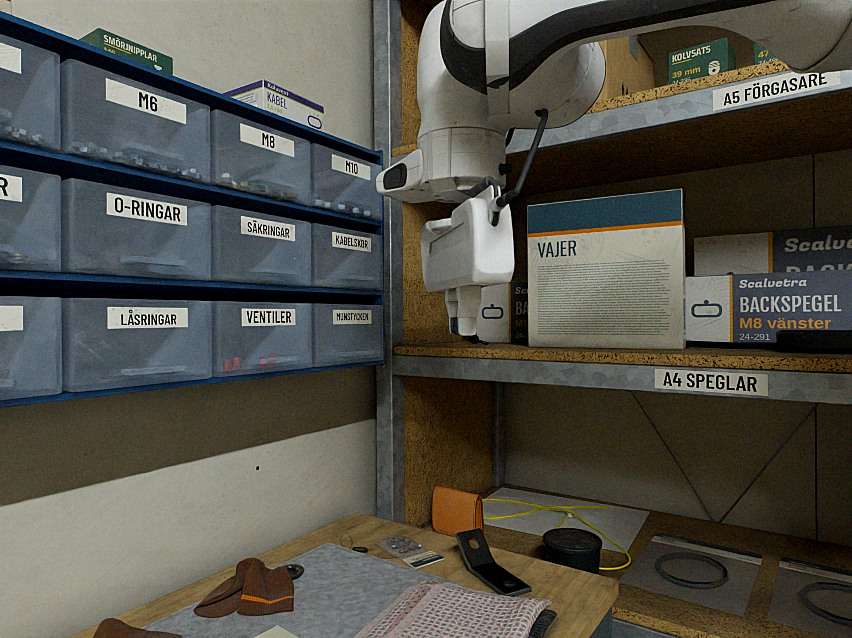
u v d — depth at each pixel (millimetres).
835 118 827
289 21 902
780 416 1058
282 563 794
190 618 641
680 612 766
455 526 1031
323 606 665
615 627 779
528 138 852
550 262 921
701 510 1137
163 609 670
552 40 391
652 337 844
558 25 385
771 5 350
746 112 800
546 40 392
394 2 1020
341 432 995
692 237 1145
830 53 374
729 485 1108
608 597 700
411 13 1089
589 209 890
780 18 357
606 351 802
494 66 407
